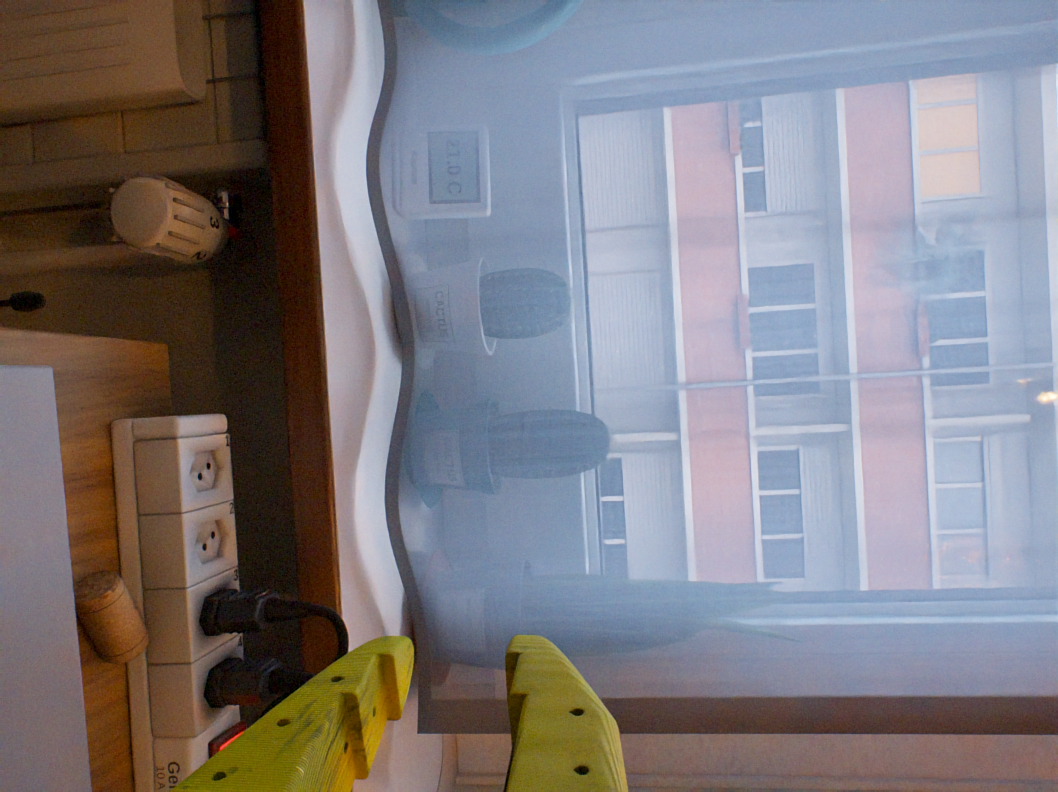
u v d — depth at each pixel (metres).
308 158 0.474
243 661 0.447
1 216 0.657
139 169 0.554
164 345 0.473
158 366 0.465
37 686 0.336
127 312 0.644
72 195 0.587
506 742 0.733
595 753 0.089
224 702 0.430
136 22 0.513
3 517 0.323
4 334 0.353
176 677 0.416
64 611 0.353
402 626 0.597
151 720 0.419
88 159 0.560
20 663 0.327
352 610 0.497
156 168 0.552
